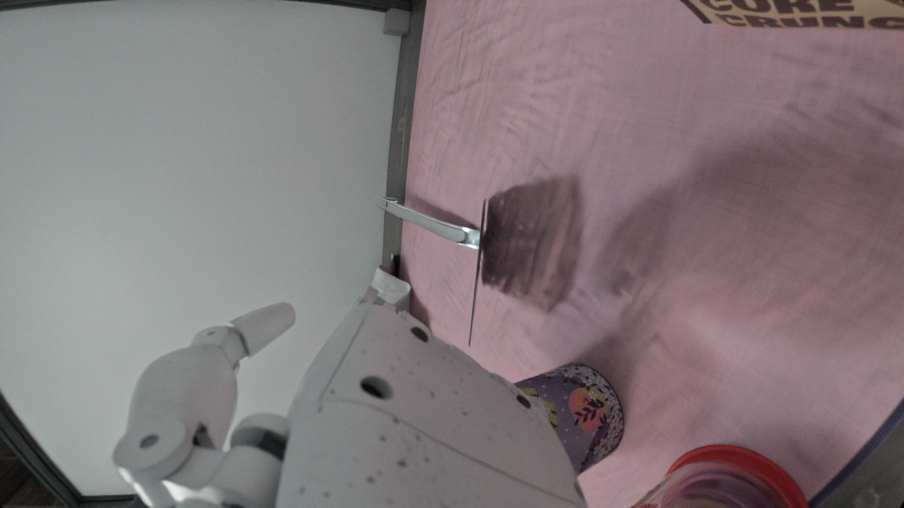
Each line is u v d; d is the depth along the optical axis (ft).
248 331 0.313
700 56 0.412
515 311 0.948
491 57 0.950
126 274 1.441
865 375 0.229
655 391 0.542
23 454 1.190
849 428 0.237
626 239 0.604
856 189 0.243
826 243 0.284
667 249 0.523
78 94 1.000
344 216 1.978
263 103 1.516
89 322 1.384
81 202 1.185
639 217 0.573
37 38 0.777
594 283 0.685
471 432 0.199
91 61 0.978
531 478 0.189
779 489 0.287
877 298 0.224
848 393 0.246
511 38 0.851
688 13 0.409
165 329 1.663
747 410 0.378
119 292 1.445
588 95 0.647
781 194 0.337
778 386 0.338
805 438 0.289
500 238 0.994
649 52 0.496
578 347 0.731
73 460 1.510
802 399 0.303
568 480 0.213
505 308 0.991
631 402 0.592
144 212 1.397
